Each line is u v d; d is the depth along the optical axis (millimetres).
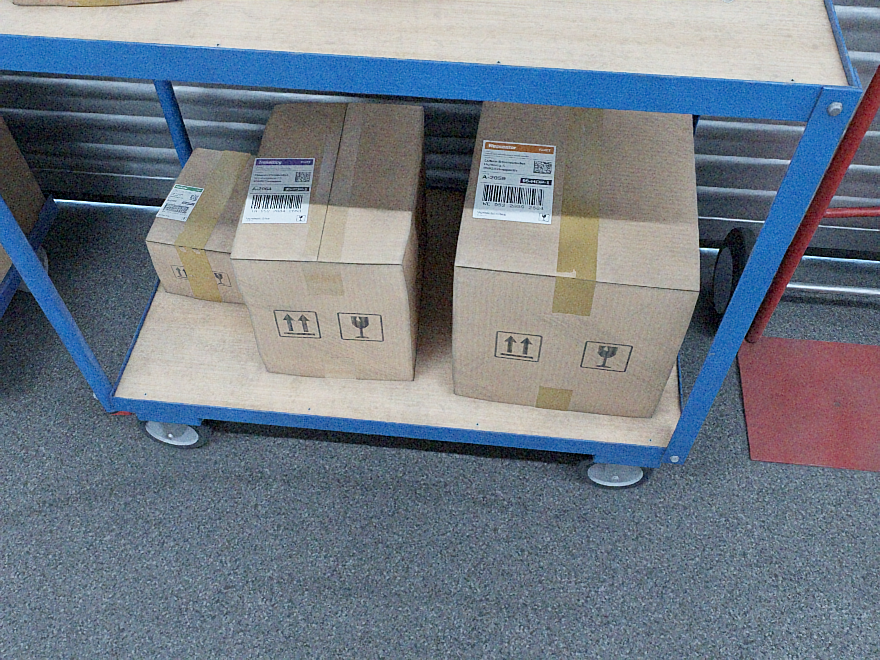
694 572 1319
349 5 784
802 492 1401
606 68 725
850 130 1171
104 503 1394
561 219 1062
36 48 752
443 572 1321
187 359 1300
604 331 1075
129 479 1420
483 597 1297
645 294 1008
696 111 730
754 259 865
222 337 1325
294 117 1232
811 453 1438
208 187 1344
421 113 1236
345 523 1371
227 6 784
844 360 1552
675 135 1158
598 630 1266
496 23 766
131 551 1343
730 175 1560
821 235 1654
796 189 784
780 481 1413
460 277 1032
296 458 1443
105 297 1660
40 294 1061
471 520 1373
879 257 1683
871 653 1244
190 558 1336
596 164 1124
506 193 1089
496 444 1237
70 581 1314
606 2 786
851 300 1648
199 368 1290
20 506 1391
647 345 1086
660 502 1391
